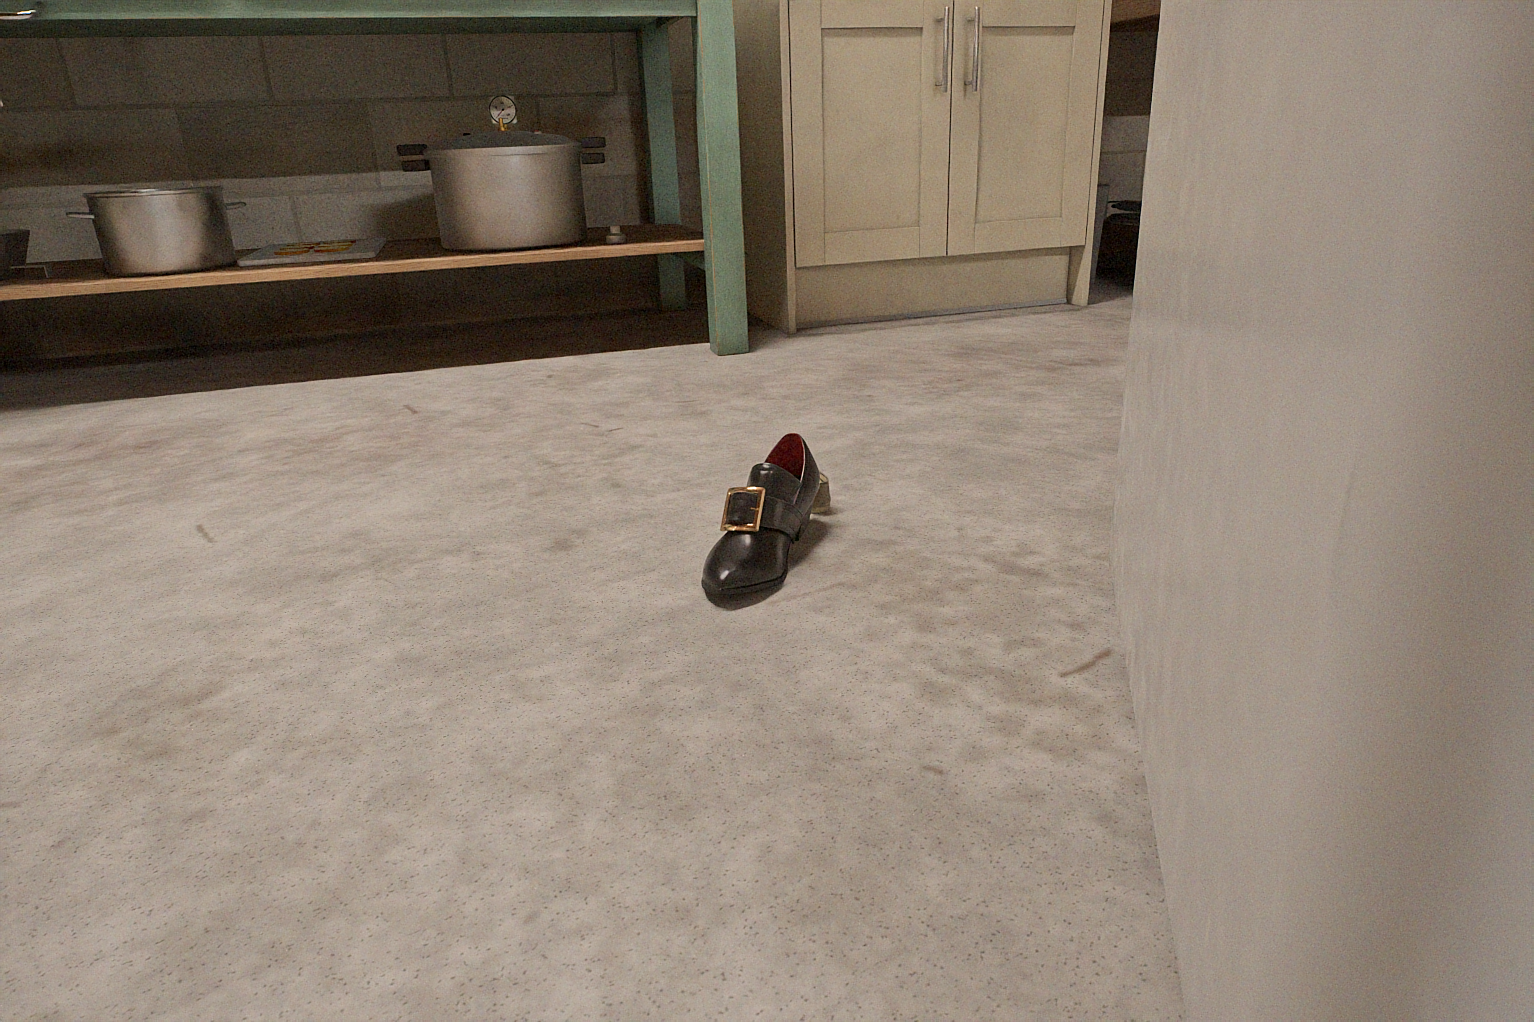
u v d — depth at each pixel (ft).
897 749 2.317
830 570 3.286
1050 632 2.825
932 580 3.182
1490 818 0.820
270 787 2.270
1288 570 1.078
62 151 7.063
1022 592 3.075
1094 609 2.949
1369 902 0.919
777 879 1.925
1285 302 1.153
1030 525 3.591
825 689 2.580
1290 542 1.077
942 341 6.801
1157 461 2.117
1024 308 7.921
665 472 4.329
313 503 4.120
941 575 3.216
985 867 1.935
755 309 8.023
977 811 2.095
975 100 7.078
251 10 5.226
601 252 6.454
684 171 8.419
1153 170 2.473
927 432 4.753
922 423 4.903
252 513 4.032
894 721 2.427
